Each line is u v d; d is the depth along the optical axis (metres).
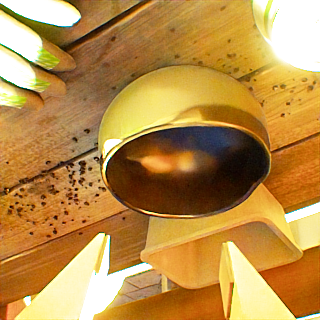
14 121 0.444
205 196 0.431
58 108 0.434
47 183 0.520
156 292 3.066
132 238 0.617
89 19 0.364
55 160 0.490
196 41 0.383
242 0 0.356
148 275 2.874
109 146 0.357
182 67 0.364
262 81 0.418
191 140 0.442
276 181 0.533
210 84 0.349
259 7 0.225
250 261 0.562
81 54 0.388
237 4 0.358
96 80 0.410
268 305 0.187
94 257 0.213
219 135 0.433
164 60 0.396
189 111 0.335
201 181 0.441
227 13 0.364
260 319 0.179
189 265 0.594
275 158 0.502
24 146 0.472
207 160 0.443
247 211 0.479
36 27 0.367
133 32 0.374
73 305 0.180
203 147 0.442
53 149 0.477
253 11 0.232
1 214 0.563
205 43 0.384
